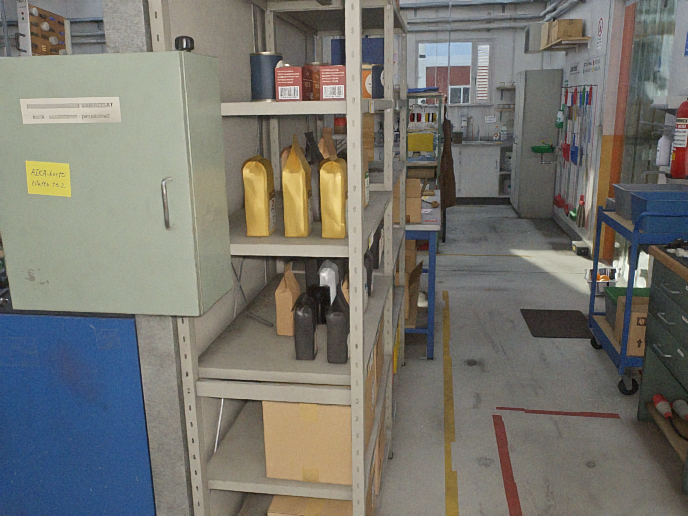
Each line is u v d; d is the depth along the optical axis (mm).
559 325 4271
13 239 1346
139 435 1705
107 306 1351
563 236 7034
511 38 9138
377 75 2421
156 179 1259
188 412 1662
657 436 2861
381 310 2097
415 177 6763
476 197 9263
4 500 1840
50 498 1810
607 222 3482
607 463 2657
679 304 2482
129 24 1413
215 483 1756
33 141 1281
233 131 2050
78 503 1798
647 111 5819
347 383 1610
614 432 2902
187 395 1649
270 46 2362
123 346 1641
